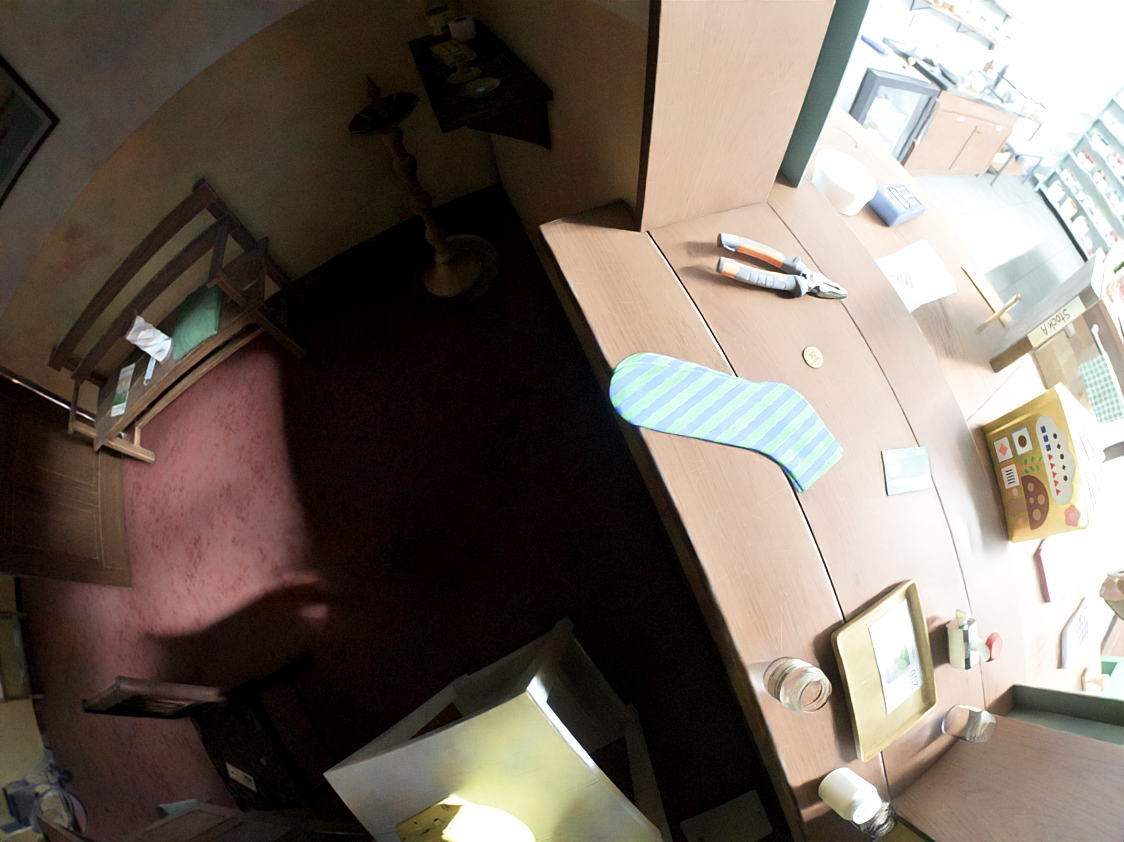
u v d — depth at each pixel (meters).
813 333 0.477
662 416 0.448
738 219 0.533
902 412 0.442
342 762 0.471
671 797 1.055
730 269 0.475
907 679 0.335
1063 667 0.300
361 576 1.335
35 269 0.486
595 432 1.464
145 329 0.994
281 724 1.127
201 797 0.890
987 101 1.080
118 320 0.982
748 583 0.397
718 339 0.477
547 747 0.451
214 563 1.338
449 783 0.430
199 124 0.707
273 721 1.127
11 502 0.526
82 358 0.977
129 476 1.476
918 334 0.475
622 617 1.280
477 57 0.656
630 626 1.270
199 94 0.614
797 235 0.525
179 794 0.857
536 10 0.448
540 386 1.520
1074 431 0.279
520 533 1.372
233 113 0.770
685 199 0.490
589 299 0.498
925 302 0.541
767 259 0.494
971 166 1.800
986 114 1.232
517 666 1.046
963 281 0.559
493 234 1.742
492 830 0.366
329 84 0.910
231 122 0.794
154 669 1.130
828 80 0.360
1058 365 1.158
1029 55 0.938
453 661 1.245
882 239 0.582
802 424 0.439
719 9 0.230
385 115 0.897
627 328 0.484
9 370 0.569
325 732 1.133
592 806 0.417
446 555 1.356
